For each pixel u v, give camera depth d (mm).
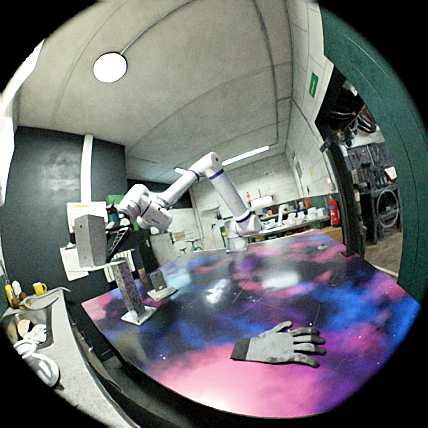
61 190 810
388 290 106
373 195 1106
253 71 840
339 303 218
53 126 634
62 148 806
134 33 293
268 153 3205
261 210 3254
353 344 78
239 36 455
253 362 174
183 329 350
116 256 1173
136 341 283
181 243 3780
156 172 2877
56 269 629
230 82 985
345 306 193
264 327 282
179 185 880
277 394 70
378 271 195
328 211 1277
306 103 945
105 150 1311
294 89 1001
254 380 123
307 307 283
